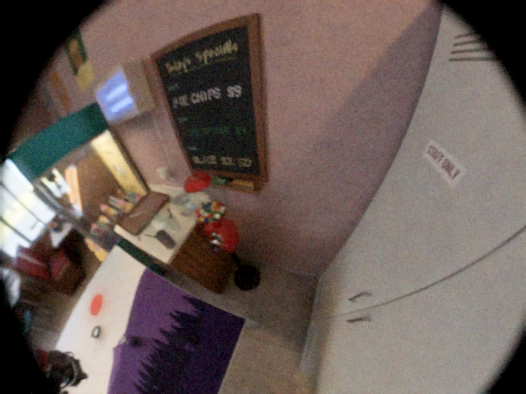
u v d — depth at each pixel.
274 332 1.206
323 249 1.082
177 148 0.740
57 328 0.723
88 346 0.360
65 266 1.078
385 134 0.408
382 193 0.517
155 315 0.572
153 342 0.481
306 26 0.234
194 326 0.561
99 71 0.356
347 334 0.478
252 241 1.328
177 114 0.559
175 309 0.606
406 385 0.135
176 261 0.785
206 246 1.078
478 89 0.081
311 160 0.594
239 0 0.189
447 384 0.070
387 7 0.121
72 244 1.651
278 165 0.663
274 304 1.388
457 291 0.134
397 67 0.239
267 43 0.297
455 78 0.121
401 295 0.280
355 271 0.628
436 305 0.168
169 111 0.544
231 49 0.320
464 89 0.110
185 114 0.553
